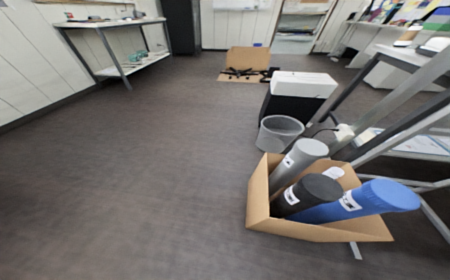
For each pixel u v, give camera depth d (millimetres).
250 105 1702
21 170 1016
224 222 764
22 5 1271
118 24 1620
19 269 627
